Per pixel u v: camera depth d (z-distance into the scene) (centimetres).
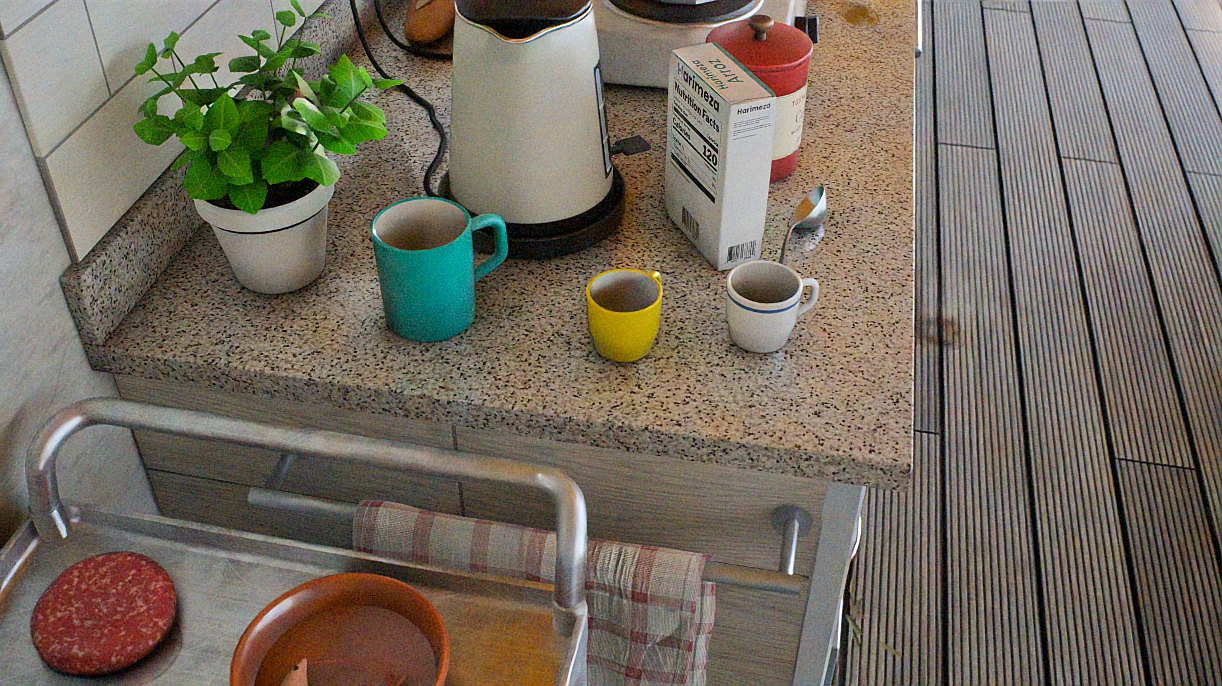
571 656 80.4
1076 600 189.4
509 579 85.5
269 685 80.2
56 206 91.7
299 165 95.6
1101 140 304.2
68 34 89.6
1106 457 214.6
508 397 93.6
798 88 112.9
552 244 107.0
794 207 114.9
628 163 121.0
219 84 113.8
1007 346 239.2
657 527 101.0
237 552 89.7
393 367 96.3
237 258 100.8
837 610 103.1
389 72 136.6
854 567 194.9
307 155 96.7
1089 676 178.3
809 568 100.4
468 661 82.6
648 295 97.6
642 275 97.0
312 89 101.0
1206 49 347.4
